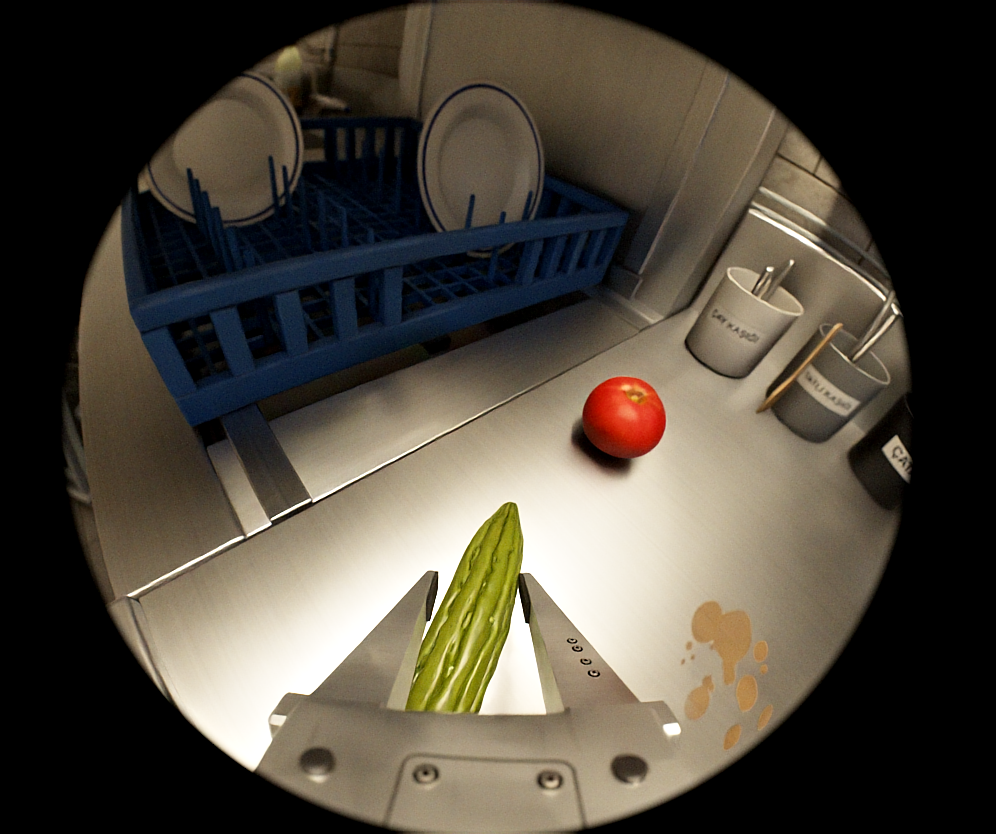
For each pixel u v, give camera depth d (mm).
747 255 432
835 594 242
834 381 319
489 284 422
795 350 433
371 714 66
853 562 265
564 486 267
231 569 188
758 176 373
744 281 411
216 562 188
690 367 408
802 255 385
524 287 397
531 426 301
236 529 207
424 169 365
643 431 252
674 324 471
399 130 716
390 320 301
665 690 186
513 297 394
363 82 826
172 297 180
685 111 359
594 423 265
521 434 293
